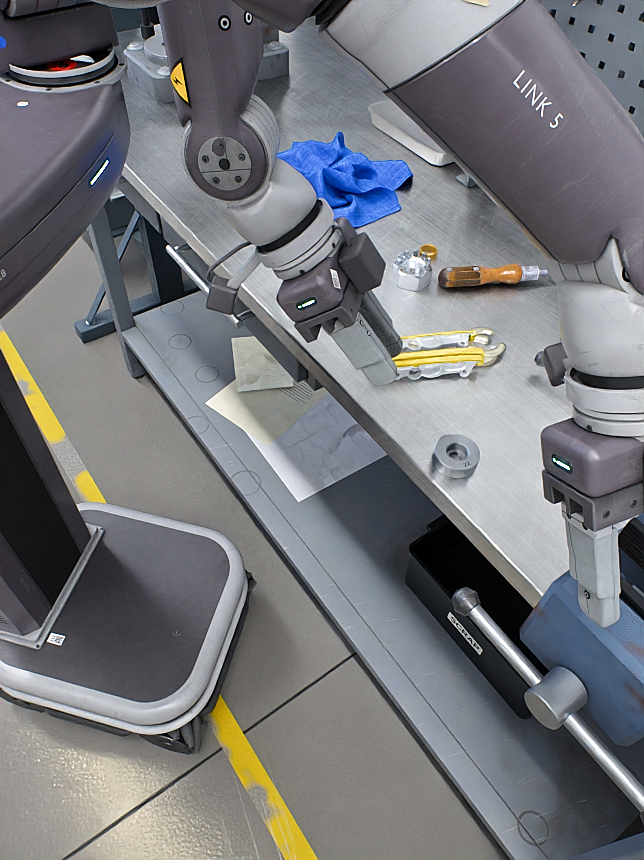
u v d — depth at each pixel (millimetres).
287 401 1662
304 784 1290
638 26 921
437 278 877
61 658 1180
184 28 396
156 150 1060
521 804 1105
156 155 1050
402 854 1223
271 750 1327
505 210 309
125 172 1042
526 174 279
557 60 257
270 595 1540
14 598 1090
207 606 1254
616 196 284
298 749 1330
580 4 975
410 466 688
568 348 349
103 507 1385
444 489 659
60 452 1778
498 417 723
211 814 1251
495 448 695
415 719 1186
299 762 1315
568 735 1179
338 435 1599
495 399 740
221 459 1539
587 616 444
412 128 1135
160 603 1254
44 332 2075
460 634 1234
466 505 648
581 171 277
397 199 980
